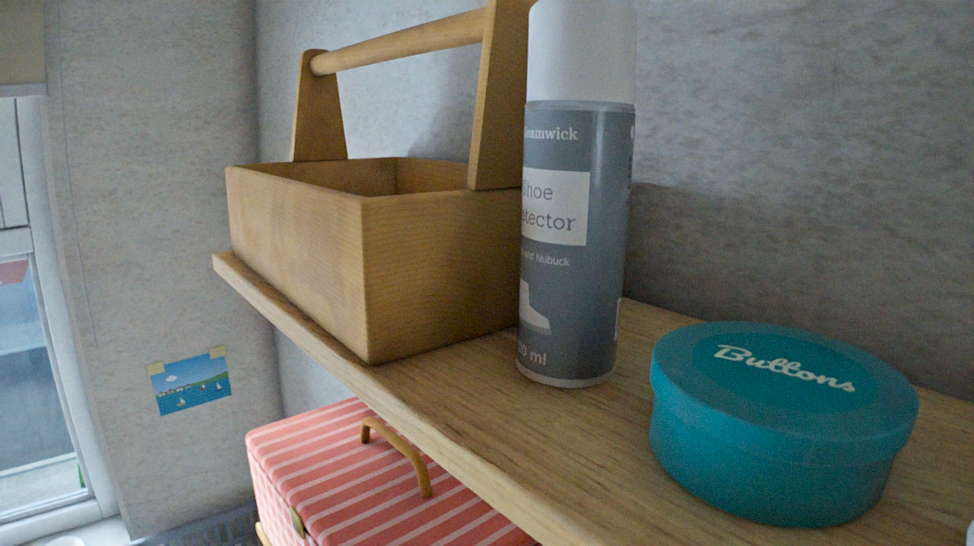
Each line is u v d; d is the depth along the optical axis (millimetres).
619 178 223
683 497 168
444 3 487
